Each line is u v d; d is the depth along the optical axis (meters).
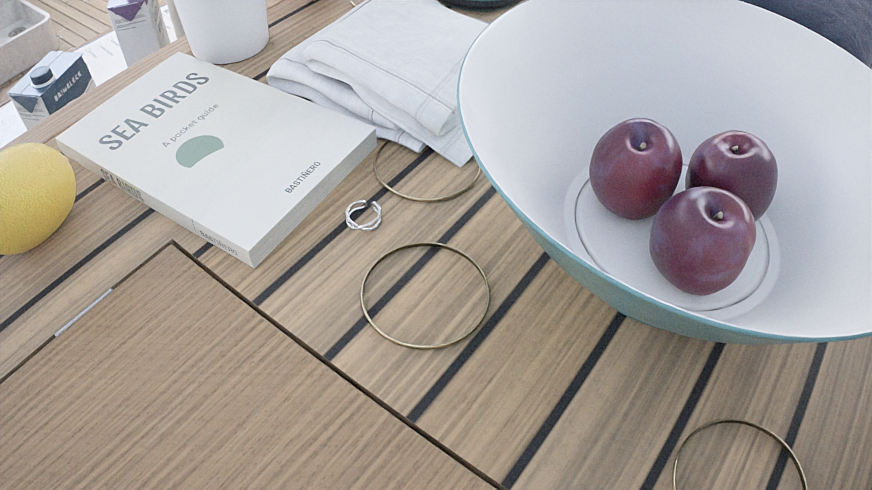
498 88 0.304
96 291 0.314
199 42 0.443
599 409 0.271
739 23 0.335
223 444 0.259
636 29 0.348
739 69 0.342
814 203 0.306
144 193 0.346
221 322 0.302
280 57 0.463
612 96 0.357
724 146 0.295
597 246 0.313
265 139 0.374
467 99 0.268
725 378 0.280
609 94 0.356
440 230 0.344
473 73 0.283
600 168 0.304
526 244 0.337
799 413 0.265
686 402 0.272
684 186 0.344
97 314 0.304
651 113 0.361
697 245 0.258
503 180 0.264
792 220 0.314
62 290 0.314
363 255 0.332
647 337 0.297
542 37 0.329
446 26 0.432
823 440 0.255
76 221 0.349
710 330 0.196
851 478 0.241
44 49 1.818
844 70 0.302
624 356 0.290
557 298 0.313
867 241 0.264
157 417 0.267
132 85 0.417
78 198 0.362
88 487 0.242
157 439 0.259
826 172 0.306
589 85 0.351
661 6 0.344
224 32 0.434
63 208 0.326
